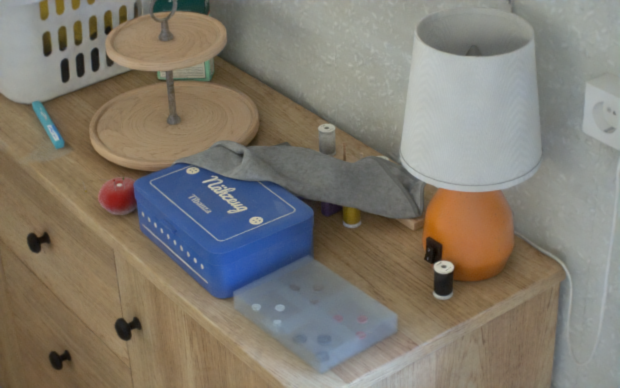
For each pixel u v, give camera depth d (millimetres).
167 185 1752
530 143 1559
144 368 1899
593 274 1685
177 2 2096
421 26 1571
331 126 1910
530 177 1723
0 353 2522
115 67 2184
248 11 2158
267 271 1675
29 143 2017
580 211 1664
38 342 2285
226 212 1691
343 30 1955
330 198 1751
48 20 2048
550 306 1723
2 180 2133
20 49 2053
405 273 1691
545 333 1743
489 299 1637
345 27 1949
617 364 1706
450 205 1633
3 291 2352
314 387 1508
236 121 2008
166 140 1967
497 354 1692
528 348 1732
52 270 2081
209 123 2006
